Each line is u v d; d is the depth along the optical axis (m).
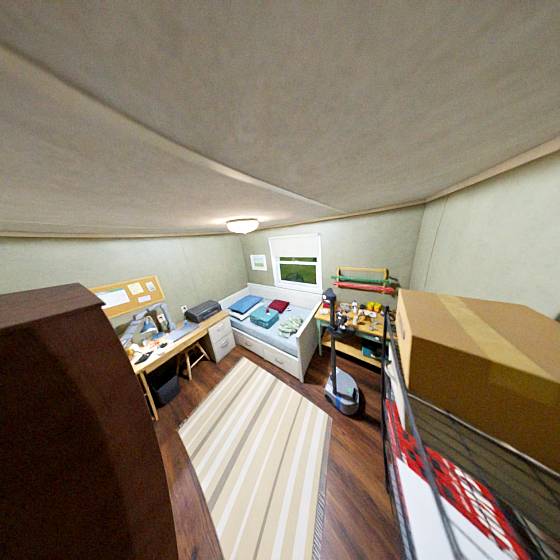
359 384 1.825
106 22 0.144
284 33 0.144
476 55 0.210
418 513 0.502
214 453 1.462
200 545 1.183
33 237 1.484
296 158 0.325
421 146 0.381
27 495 0.564
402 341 0.537
